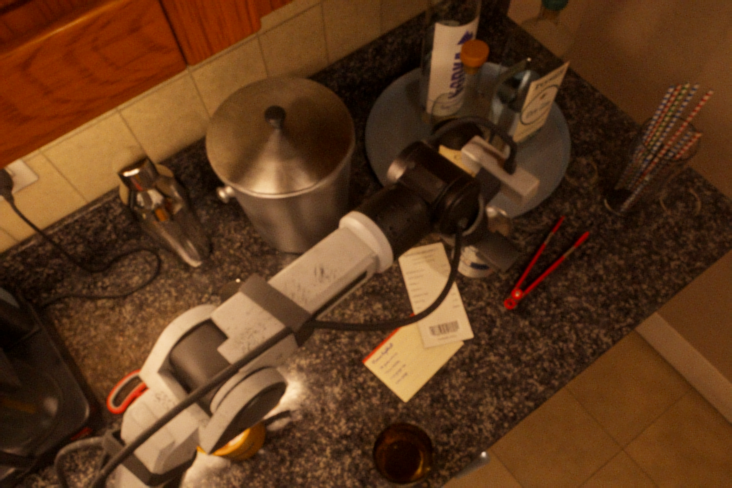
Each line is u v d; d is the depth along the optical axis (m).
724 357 1.503
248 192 0.645
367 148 0.870
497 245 0.577
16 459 0.604
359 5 0.772
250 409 0.388
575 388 1.673
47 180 0.673
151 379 0.408
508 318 0.778
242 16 0.319
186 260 0.790
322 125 0.662
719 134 1.121
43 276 0.778
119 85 0.304
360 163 0.881
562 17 1.174
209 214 0.849
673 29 1.068
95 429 0.718
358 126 0.909
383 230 0.421
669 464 1.585
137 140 0.712
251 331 0.388
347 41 0.812
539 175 0.865
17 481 0.691
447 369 0.752
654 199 0.849
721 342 1.478
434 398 0.737
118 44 0.286
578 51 1.288
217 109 0.684
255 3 0.319
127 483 0.445
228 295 0.720
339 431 0.722
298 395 0.741
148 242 0.832
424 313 0.427
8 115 0.278
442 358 0.756
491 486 1.569
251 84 0.698
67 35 0.266
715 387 1.588
